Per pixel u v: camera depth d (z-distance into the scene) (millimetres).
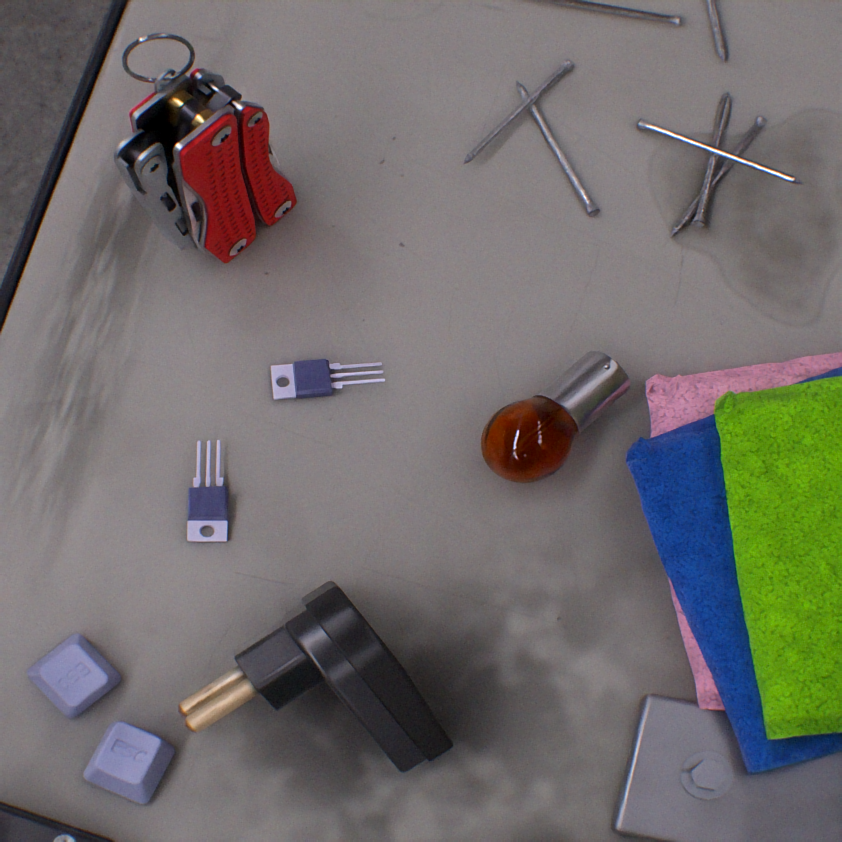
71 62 1555
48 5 1574
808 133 539
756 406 481
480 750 473
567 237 524
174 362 507
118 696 475
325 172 529
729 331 516
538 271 520
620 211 528
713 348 514
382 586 487
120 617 482
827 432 480
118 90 536
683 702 474
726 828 462
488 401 506
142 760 458
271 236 521
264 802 467
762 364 509
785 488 475
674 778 466
